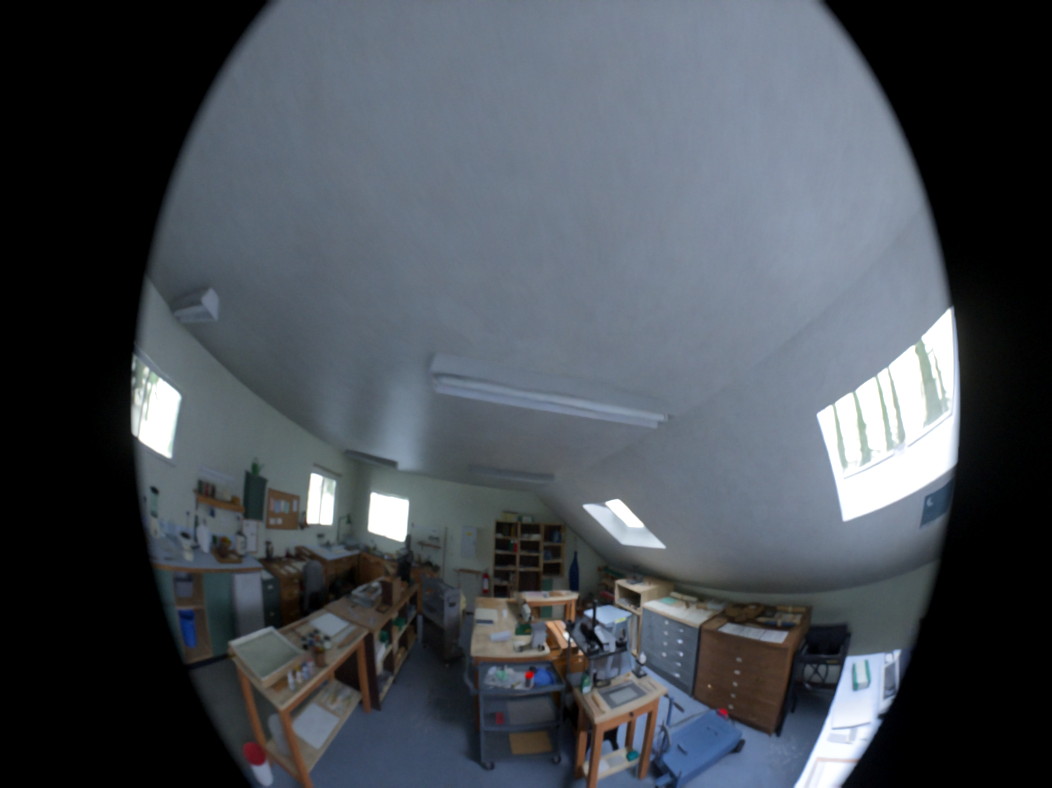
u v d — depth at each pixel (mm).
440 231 501
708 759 698
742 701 1046
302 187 278
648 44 173
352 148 273
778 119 159
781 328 621
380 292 644
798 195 249
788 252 379
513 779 998
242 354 786
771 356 761
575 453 2284
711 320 687
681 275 568
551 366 1021
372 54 142
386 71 181
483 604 3126
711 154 293
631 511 2797
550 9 150
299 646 722
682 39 145
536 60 223
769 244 393
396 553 4338
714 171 318
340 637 1167
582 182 410
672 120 269
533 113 301
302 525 2432
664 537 2649
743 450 1156
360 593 2074
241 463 1214
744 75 139
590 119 303
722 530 1749
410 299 688
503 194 437
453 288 664
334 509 3731
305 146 206
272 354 860
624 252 543
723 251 467
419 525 4936
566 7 146
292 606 1504
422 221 470
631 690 1264
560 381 1046
